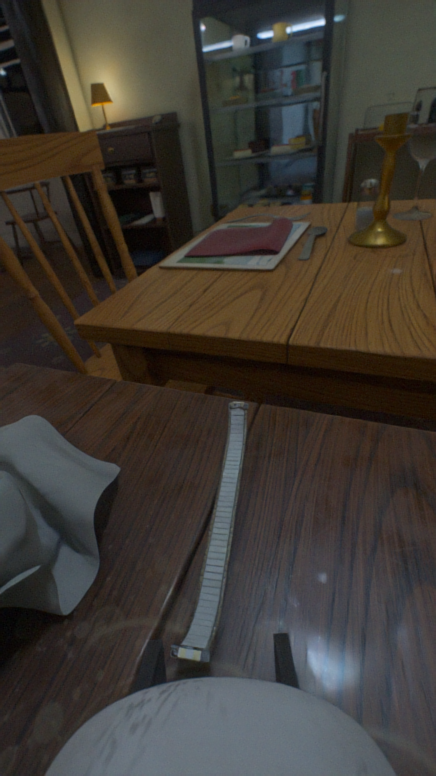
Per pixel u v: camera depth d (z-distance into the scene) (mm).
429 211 698
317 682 142
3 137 3507
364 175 2106
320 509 204
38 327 2281
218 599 167
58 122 2276
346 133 2012
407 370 327
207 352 408
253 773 51
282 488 219
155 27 2031
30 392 341
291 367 429
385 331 353
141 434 274
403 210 726
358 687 139
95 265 2895
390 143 489
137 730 60
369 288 439
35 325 2313
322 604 165
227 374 477
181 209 2506
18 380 362
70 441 277
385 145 496
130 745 58
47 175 790
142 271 2723
